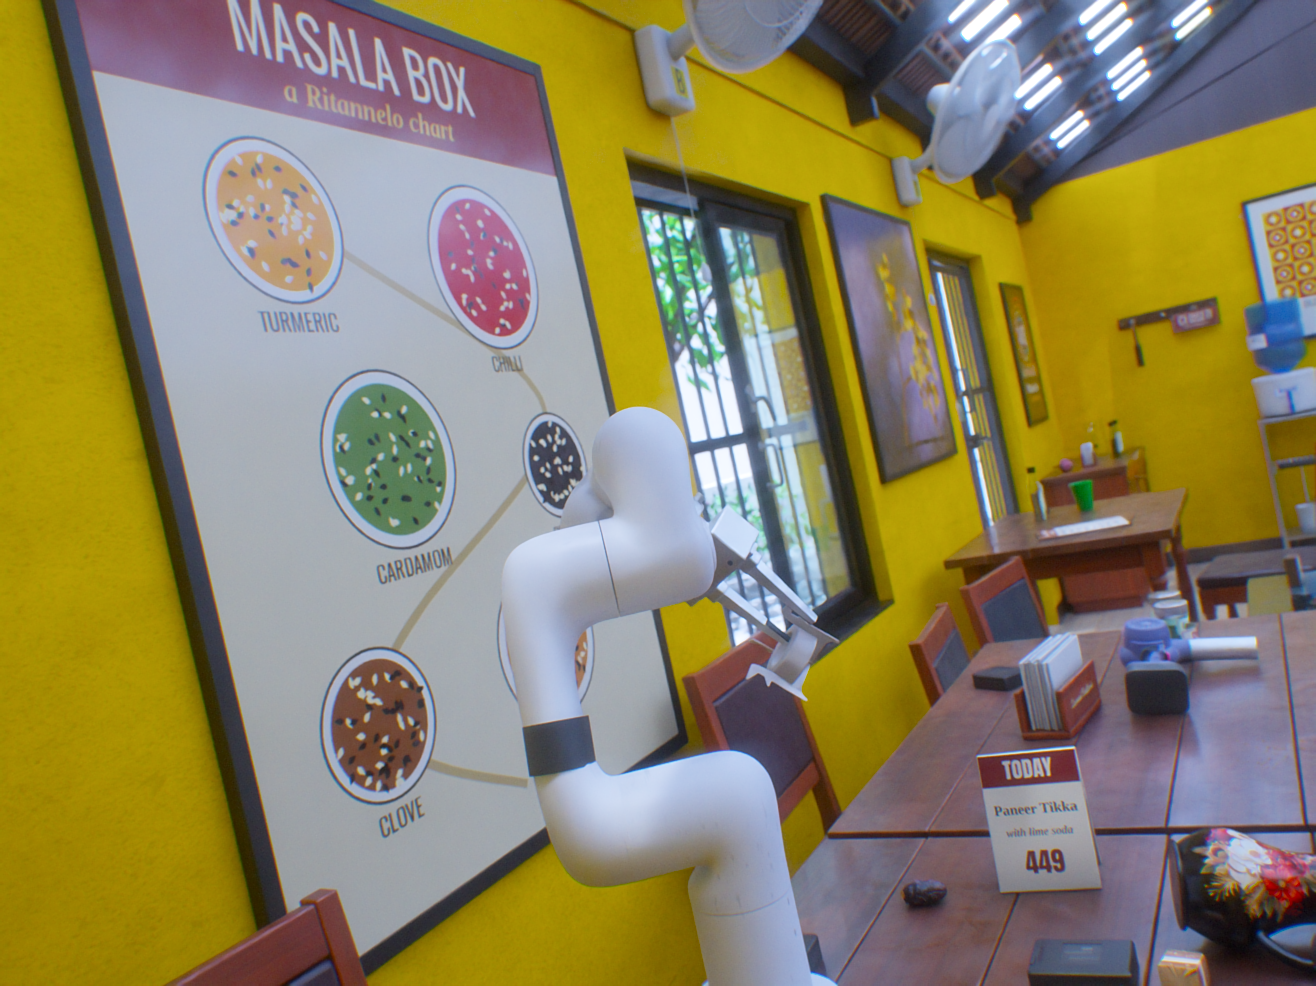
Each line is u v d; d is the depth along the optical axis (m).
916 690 3.398
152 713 1.164
